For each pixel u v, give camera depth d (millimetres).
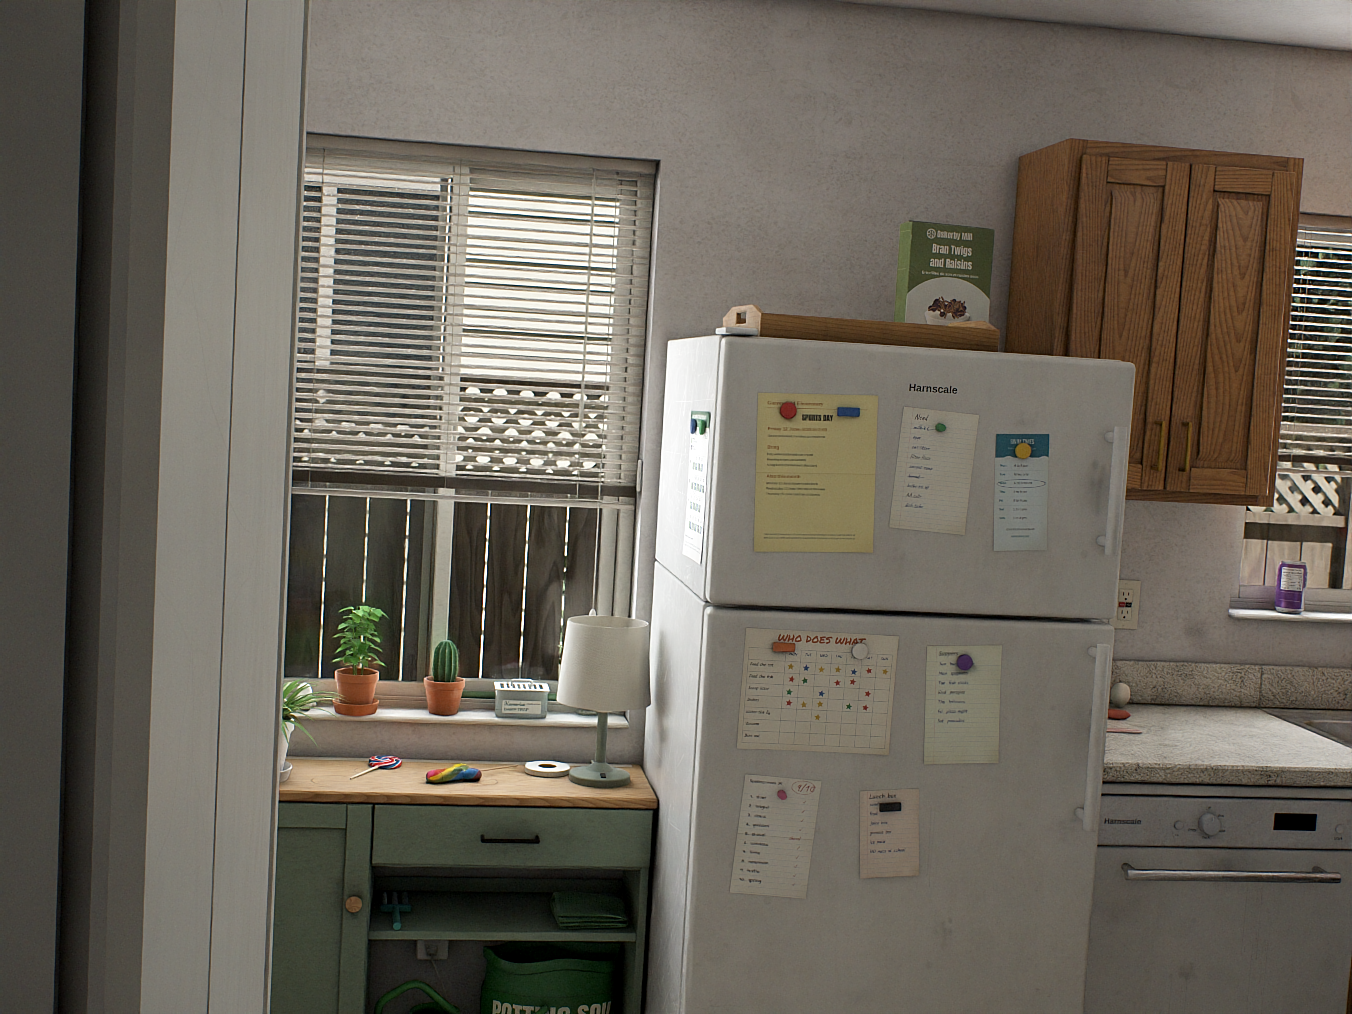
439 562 3681
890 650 2957
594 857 3362
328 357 3554
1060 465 2976
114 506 80
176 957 109
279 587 488
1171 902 3241
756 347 2876
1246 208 3444
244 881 277
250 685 265
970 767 3000
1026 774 3017
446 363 3590
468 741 3626
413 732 3606
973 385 2939
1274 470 3524
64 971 83
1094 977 3231
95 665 81
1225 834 3241
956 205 3684
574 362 3625
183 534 100
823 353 2894
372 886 3476
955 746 2990
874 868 2986
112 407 80
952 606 2968
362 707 3559
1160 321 3436
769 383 2884
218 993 197
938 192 3676
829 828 2970
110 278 80
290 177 400
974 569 2969
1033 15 3623
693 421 3128
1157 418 3453
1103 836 3204
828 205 3642
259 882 390
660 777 3380
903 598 2954
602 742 3481
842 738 2958
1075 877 3048
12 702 80
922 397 2927
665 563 3456
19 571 80
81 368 81
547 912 3510
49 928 82
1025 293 3609
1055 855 3039
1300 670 3881
